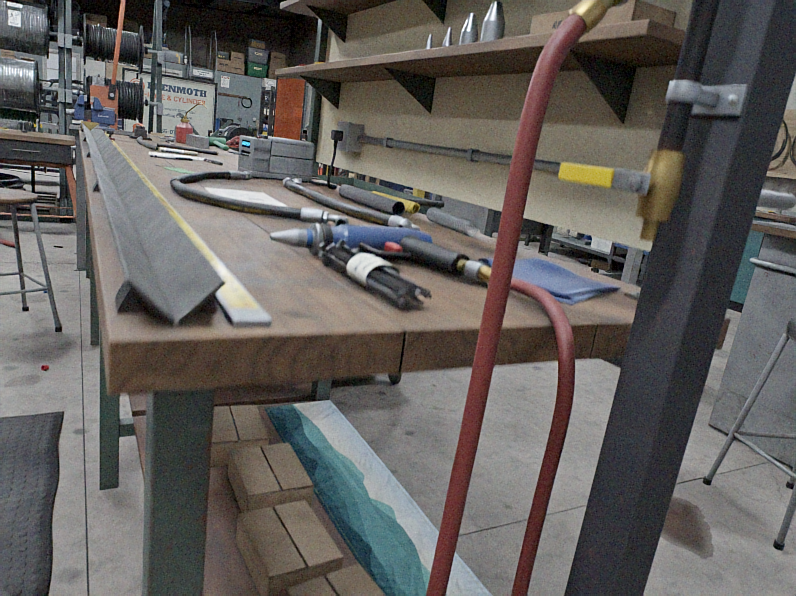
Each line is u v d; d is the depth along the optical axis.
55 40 13.961
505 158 1.138
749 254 5.191
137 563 1.433
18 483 1.649
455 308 0.645
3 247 4.078
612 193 0.935
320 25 1.970
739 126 0.515
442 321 0.590
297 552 1.128
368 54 1.707
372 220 1.202
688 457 2.384
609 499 0.642
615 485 0.635
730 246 0.557
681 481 2.186
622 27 0.708
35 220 2.614
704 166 0.543
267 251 0.800
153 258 0.638
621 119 0.910
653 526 0.640
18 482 1.653
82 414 2.072
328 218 1.085
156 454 0.498
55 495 1.634
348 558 1.230
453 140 1.327
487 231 4.482
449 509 0.506
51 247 4.255
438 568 0.516
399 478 1.950
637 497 0.611
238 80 15.915
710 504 2.056
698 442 2.535
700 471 2.282
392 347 0.547
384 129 1.622
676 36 0.702
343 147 1.741
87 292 3.380
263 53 16.130
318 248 0.797
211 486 1.405
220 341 0.468
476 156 1.219
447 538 0.510
